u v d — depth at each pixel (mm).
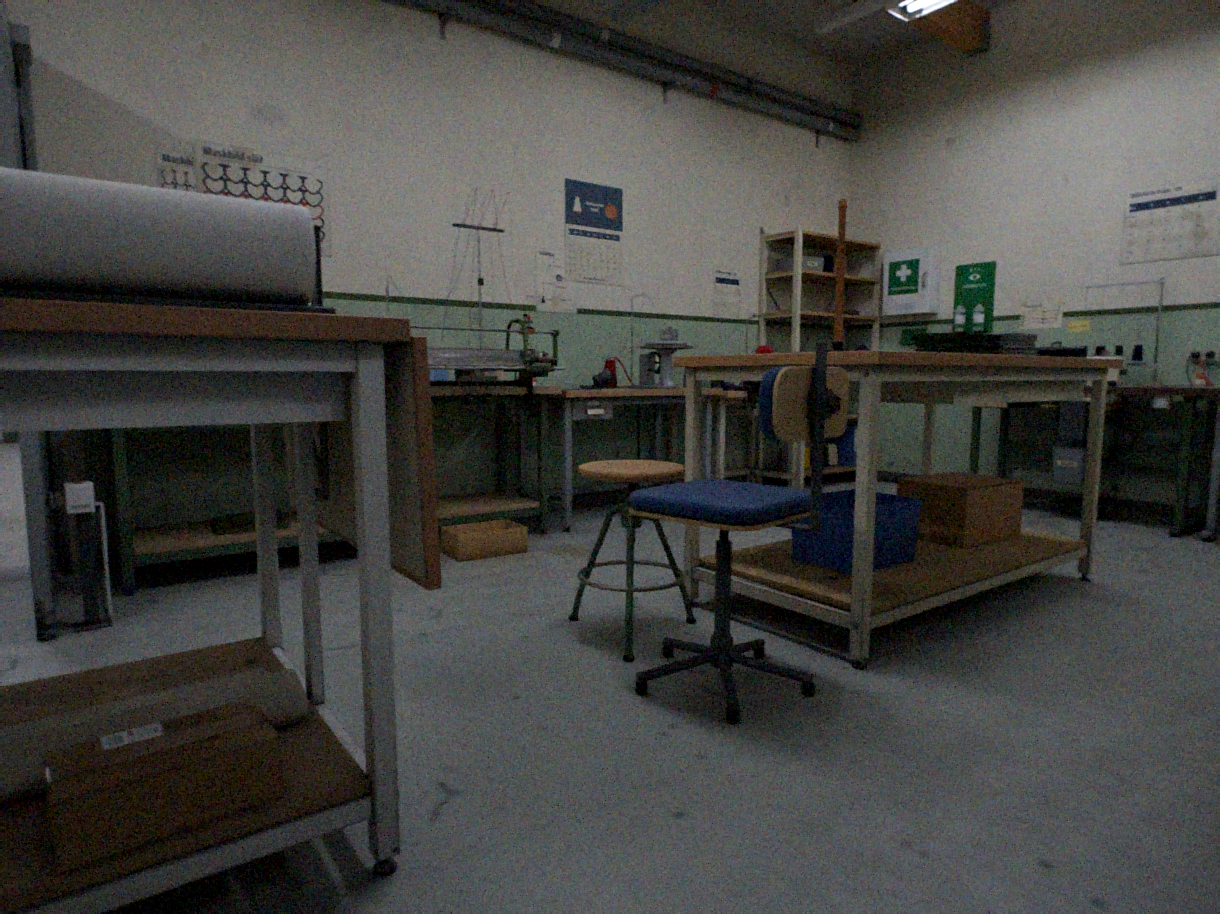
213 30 3162
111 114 2979
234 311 961
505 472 4114
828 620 2123
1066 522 4114
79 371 953
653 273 4712
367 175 3599
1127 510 4390
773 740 1651
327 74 3449
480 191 3958
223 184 3233
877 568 2461
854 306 5814
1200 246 4033
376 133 3606
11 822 1064
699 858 1247
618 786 1465
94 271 895
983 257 4983
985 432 5050
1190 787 1464
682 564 3189
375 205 3635
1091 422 2875
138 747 1079
